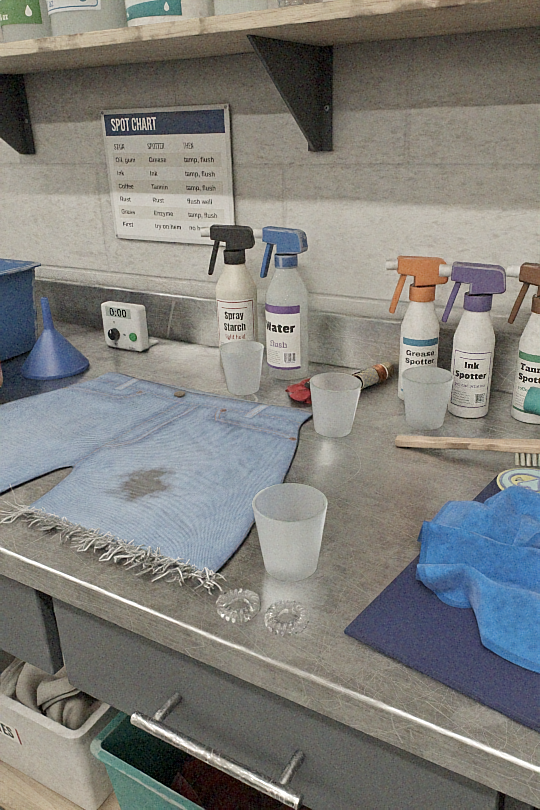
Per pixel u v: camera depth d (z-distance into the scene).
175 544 0.650
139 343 1.217
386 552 0.638
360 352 1.094
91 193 1.286
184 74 1.095
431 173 0.952
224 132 1.086
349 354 1.106
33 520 0.710
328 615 0.559
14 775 1.206
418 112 0.932
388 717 0.472
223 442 0.852
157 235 1.230
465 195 0.939
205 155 1.119
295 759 0.545
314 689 0.501
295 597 0.582
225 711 0.587
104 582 0.609
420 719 0.460
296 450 0.842
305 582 0.600
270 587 0.595
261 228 1.028
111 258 1.319
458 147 0.922
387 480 0.765
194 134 1.115
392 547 0.645
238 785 1.123
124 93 1.167
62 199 1.329
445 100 0.909
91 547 0.661
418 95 0.924
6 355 1.202
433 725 0.456
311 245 1.088
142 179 1.202
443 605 0.559
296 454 0.832
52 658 0.719
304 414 0.932
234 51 0.993
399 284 0.923
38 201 1.365
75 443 0.857
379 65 0.936
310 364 1.138
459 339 0.884
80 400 0.996
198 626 0.552
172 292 1.271
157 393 1.016
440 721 0.458
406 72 0.922
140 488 0.754
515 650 0.498
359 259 1.054
